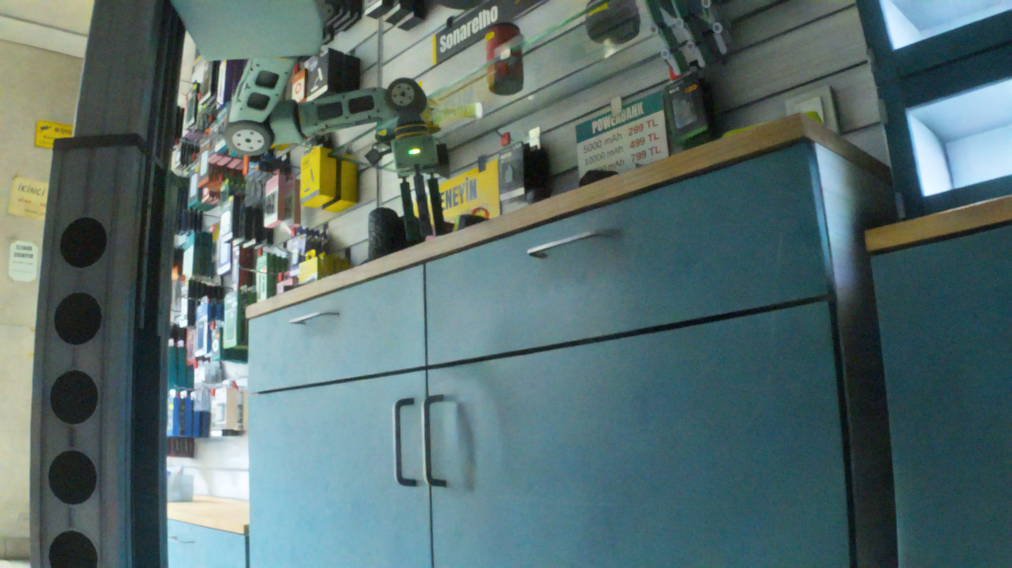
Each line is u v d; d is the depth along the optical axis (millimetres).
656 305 907
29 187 3826
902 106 801
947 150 988
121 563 764
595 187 993
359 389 1345
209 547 1759
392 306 1301
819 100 1140
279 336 1593
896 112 805
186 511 1941
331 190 2058
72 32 4034
